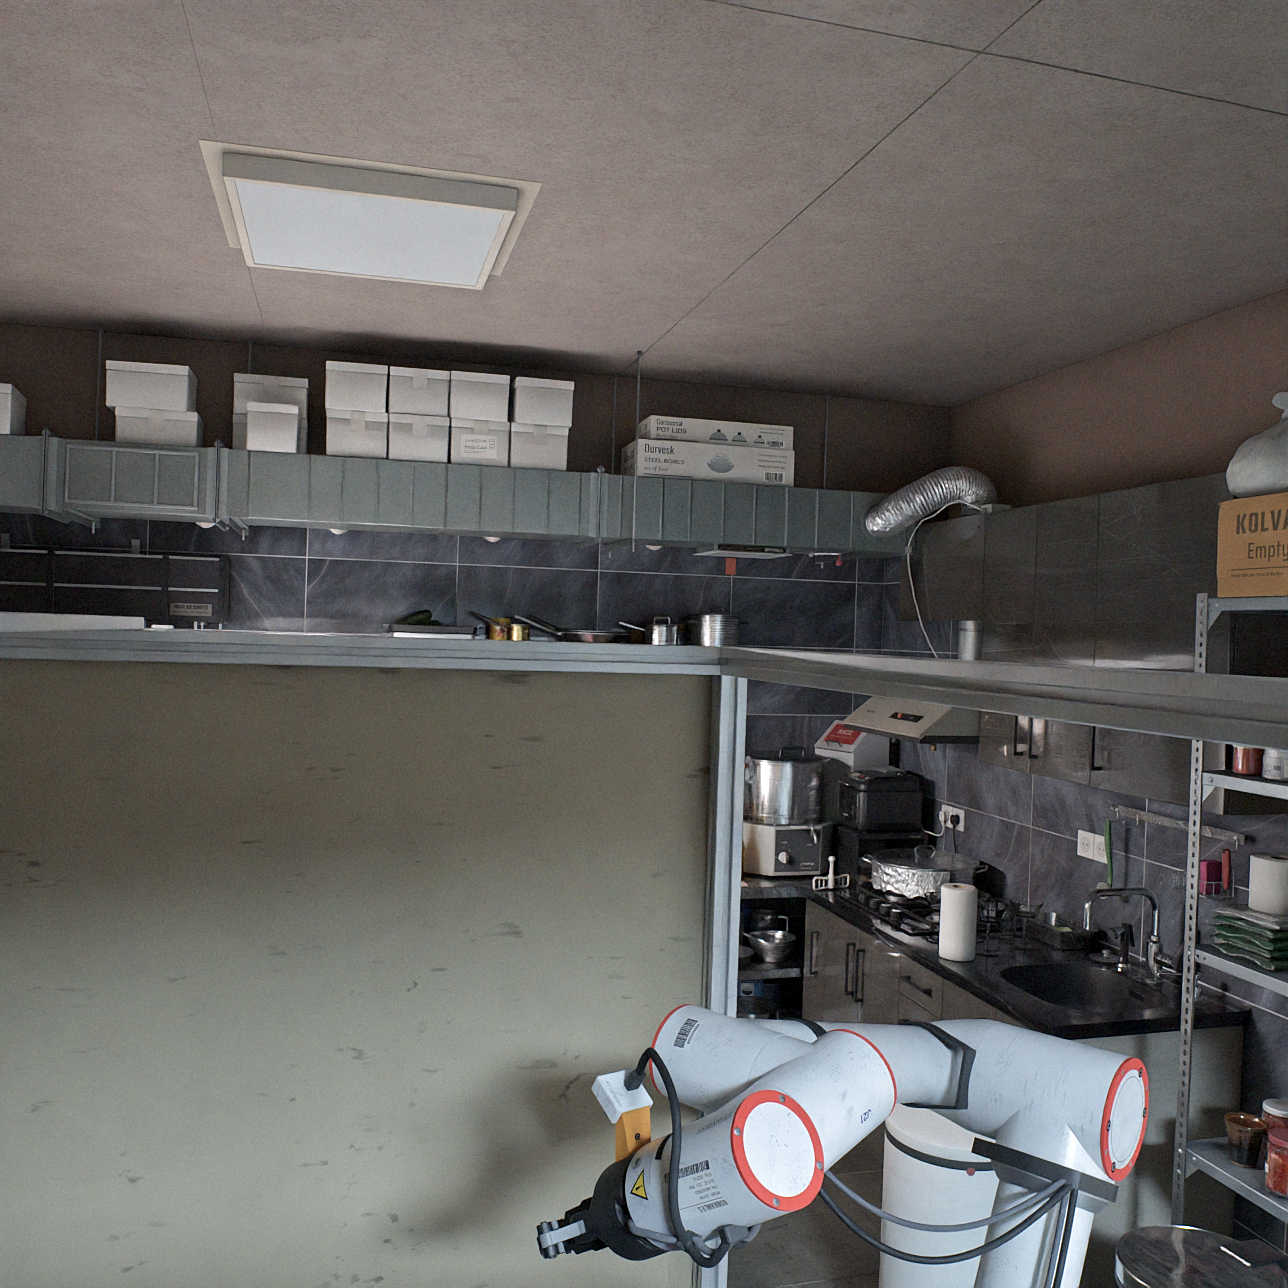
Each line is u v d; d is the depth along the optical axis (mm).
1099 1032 2929
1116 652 3152
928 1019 3565
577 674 1595
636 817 1619
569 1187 1601
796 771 4659
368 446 3779
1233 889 3131
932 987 3549
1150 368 3543
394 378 3796
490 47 1908
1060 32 1797
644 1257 859
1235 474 2549
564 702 1590
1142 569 3058
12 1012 1420
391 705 1535
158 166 2448
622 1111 887
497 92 2071
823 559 4492
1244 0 1680
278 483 3692
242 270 3171
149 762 1458
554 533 3931
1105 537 3212
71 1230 1436
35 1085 1425
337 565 4621
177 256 3060
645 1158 840
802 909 5167
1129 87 1967
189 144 2331
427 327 3728
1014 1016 3054
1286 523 2425
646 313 3490
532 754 1580
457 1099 1558
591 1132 1610
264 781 1495
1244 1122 2622
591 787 1603
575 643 1547
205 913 1480
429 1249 1547
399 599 4687
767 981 5126
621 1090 904
